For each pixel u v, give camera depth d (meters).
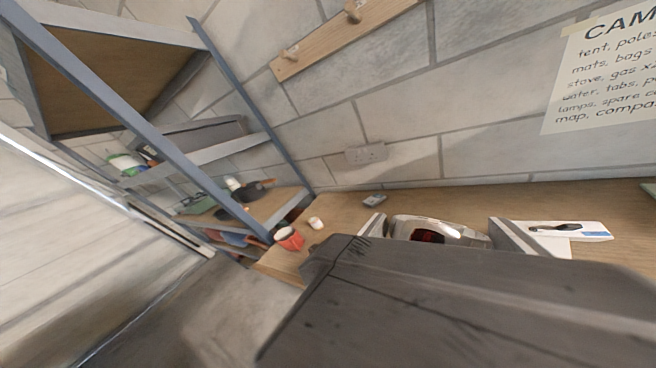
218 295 1.434
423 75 0.437
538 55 0.348
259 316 1.150
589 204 0.394
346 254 0.071
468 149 0.523
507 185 0.536
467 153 0.532
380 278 0.058
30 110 0.591
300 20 0.449
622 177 0.436
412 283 0.053
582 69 0.339
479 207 0.490
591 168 0.449
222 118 0.622
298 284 0.447
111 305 1.400
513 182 0.543
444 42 0.383
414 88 0.463
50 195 1.223
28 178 1.163
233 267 1.709
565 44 0.327
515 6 0.318
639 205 0.358
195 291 1.566
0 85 1.117
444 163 0.582
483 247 0.098
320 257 0.073
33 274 1.144
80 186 1.310
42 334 1.152
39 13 0.307
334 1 0.401
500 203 0.479
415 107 0.494
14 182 1.122
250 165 1.032
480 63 0.385
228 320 1.195
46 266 1.186
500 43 0.357
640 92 0.333
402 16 0.378
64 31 0.370
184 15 0.548
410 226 0.108
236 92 0.688
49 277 1.191
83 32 0.387
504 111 0.429
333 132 0.655
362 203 0.708
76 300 1.269
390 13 0.367
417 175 0.654
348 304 0.050
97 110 0.765
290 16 0.451
